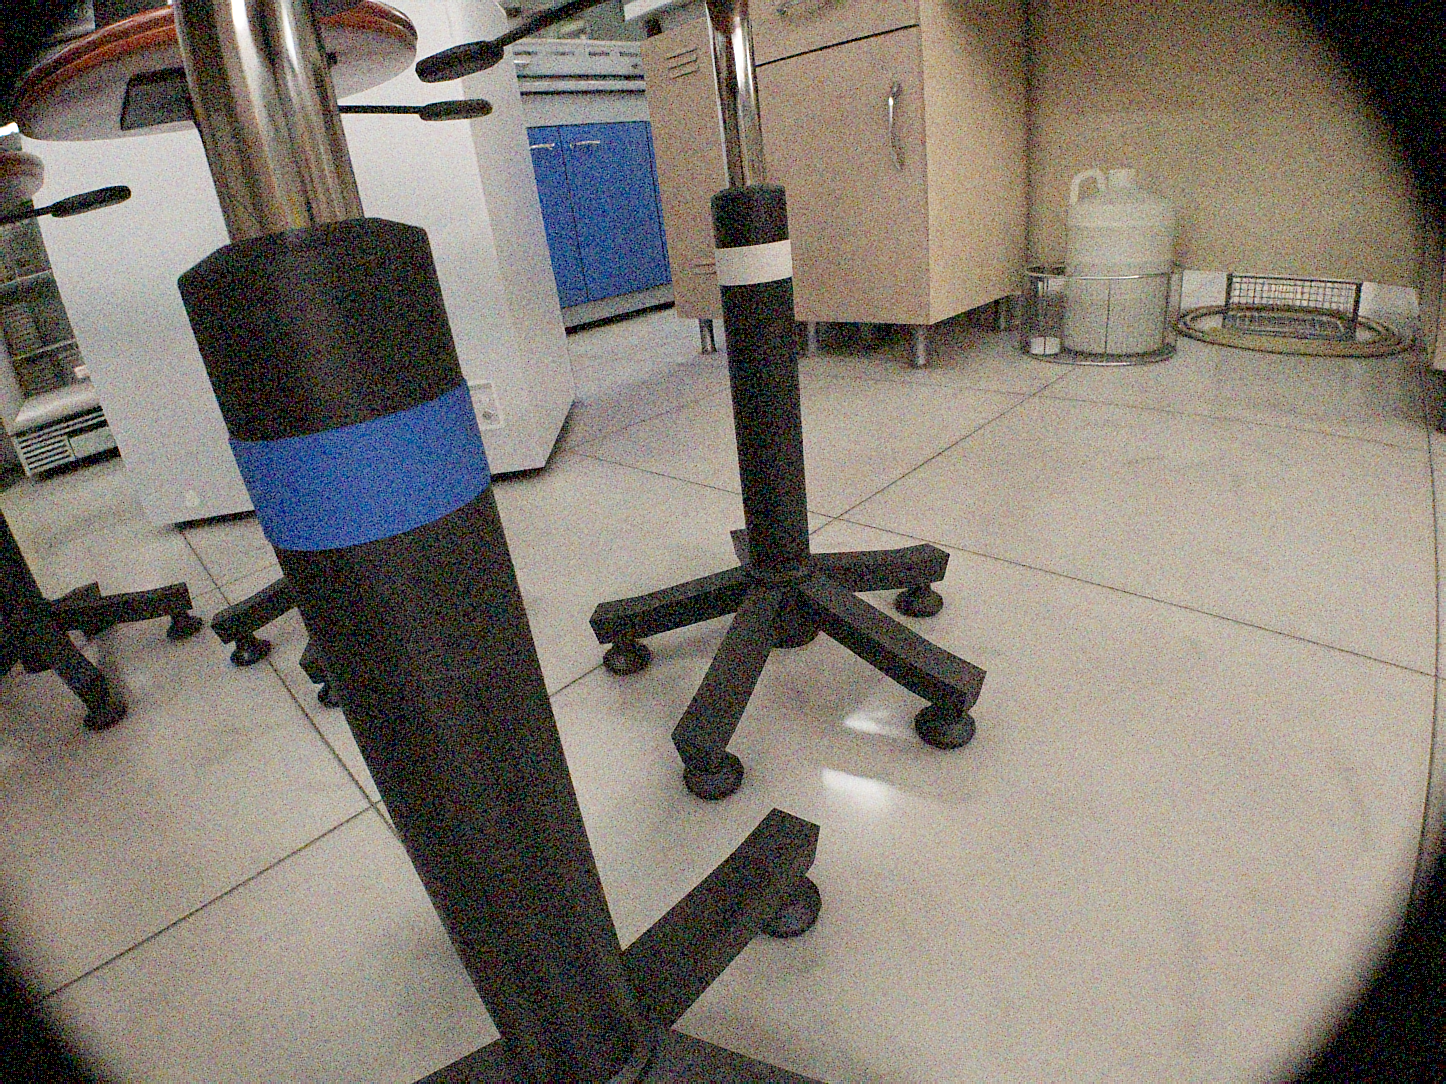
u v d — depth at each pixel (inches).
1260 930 13.32
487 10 44.50
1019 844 16.64
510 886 7.36
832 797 18.90
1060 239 62.79
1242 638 22.11
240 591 36.06
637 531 36.34
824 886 16.44
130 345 40.89
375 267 5.02
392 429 5.36
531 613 30.07
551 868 7.64
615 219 101.65
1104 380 49.83
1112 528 30.08
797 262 61.19
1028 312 72.73
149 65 17.50
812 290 61.23
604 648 26.90
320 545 5.50
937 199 52.26
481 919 7.49
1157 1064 11.47
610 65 97.92
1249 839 15.42
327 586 5.69
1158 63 51.13
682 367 71.51
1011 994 13.36
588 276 100.78
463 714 6.43
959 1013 13.21
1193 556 27.09
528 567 34.17
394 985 15.23
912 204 51.73
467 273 40.46
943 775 19.04
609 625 24.59
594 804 19.79
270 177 4.79
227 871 18.73
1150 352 55.26
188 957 16.12
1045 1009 12.94
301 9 4.61
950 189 53.27
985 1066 12.18
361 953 16.07
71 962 15.82
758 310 18.60
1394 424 36.33
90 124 21.24
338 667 6.15
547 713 7.48
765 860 14.48
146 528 48.31
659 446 48.83
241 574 38.12
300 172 4.87
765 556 21.88
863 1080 12.34
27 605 27.05
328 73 5.01
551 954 7.97
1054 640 23.67
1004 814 17.53
